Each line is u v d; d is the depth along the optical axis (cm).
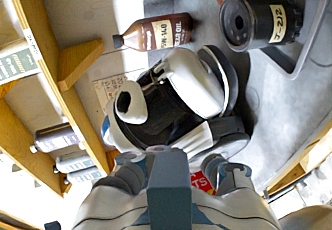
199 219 7.1
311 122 27.3
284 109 32.7
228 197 9.5
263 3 21.1
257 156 44.5
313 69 24.5
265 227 7.6
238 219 8.0
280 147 36.0
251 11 20.4
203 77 33.9
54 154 103.7
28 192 123.9
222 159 17.0
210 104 34.7
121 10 62.3
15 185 112.4
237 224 7.7
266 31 21.9
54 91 52.2
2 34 51.0
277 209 180.0
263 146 41.4
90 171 98.3
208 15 47.8
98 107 90.8
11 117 70.6
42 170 87.2
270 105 36.1
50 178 93.5
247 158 49.1
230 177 13.3
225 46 45.2
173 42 60.5
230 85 35.2
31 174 75.8
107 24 64.2
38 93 73.0
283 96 32.1
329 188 113.5
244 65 40.6
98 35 66.0
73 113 64.6
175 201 6.3
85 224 8.2
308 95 26.7
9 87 56.7
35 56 42.6
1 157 69.2
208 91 33.9
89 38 65.5
